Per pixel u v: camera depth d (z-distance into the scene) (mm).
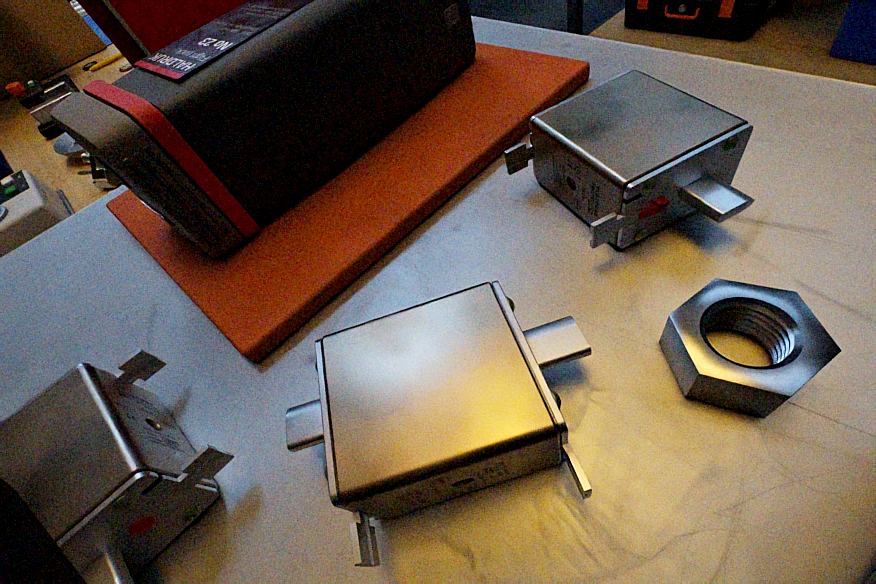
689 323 107
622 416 113
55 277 206
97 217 231
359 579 104
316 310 156
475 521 106
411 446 91
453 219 171
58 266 211
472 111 198
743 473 100
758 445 103
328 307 158
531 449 90
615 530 99
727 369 99
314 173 181
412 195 172
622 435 110
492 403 92
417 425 93
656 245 143
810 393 107
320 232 170
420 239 168
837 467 97
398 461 89
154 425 127
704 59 199
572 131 140
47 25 828
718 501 98
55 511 99
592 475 106
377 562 96
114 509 99
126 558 109
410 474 88
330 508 115
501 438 88
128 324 175
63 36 850
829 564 87
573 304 136
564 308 136
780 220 138
